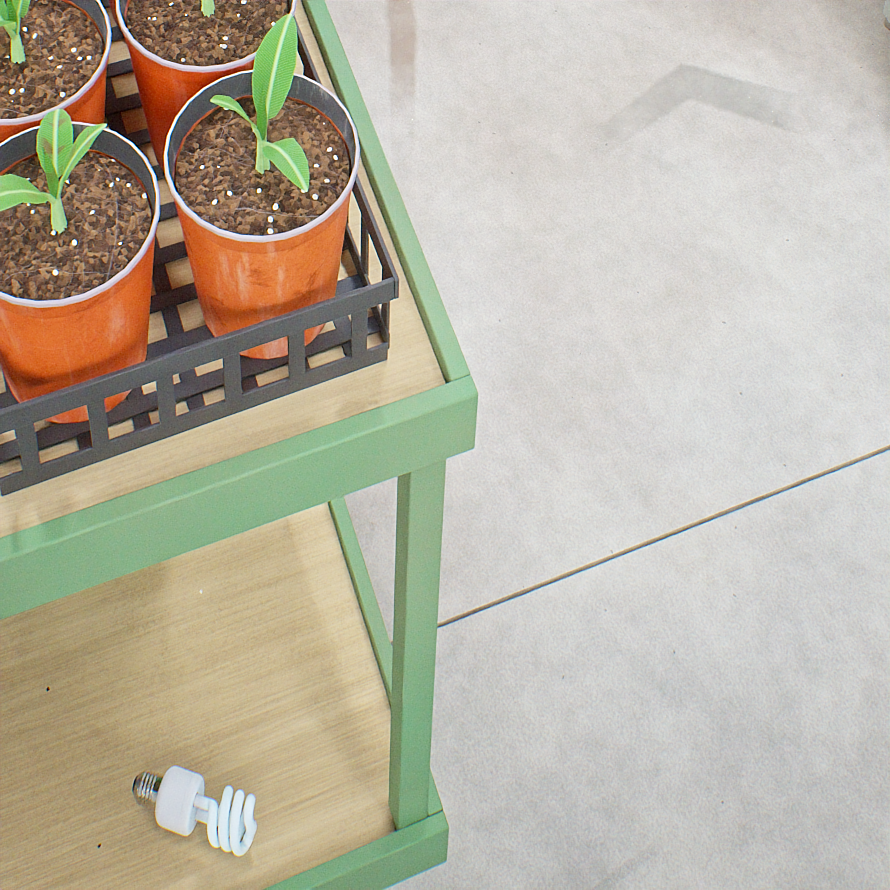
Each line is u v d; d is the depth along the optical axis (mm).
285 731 1586
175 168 1179
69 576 1115
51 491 1128
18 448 1142
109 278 1101
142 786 1507
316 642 1646
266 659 1631
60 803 1528
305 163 1122
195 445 1159
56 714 1581
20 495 1124
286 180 1162
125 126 1344
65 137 1121
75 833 1512
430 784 1550
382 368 1211
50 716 1580
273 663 1629
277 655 1634
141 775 1512
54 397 1088
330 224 1143
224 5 1271
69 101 1177
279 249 1122
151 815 1527
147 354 1199
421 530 1279
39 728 1571
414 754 1461
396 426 1169
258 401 1180
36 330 1085
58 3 1263
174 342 1207
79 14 1256
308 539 1718
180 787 1497
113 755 1560
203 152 1176
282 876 1500
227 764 1562
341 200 1136
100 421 1122
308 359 1211
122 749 1564
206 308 1194
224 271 1143
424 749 1463
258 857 1509
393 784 1508
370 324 1230
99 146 1170
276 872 1502
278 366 1203
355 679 1624
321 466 1160
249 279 1142
